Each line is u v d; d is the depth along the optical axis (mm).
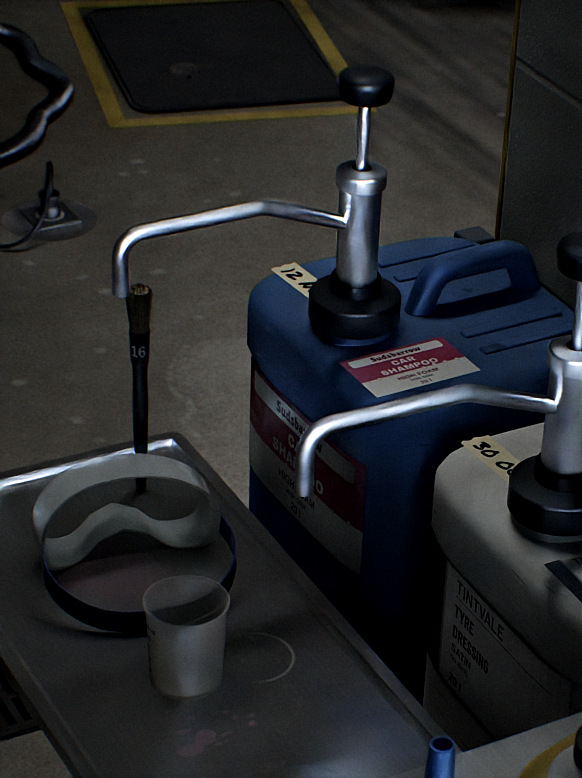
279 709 1728
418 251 1975
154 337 3591
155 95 4377
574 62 1970
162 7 4771
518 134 2082
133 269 3781
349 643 1796
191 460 2005
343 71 1732
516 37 2044
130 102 4341
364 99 1720
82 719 1701
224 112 4355
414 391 1779
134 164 4128
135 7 4761
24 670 1734
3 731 2745
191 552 1897
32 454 3274
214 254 3848
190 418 3390
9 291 3686
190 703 1726
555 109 2016
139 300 1856
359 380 1781
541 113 2038
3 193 3989
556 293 2090
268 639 1802
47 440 3309
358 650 1785
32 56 4424
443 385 1789
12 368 3478
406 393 1776
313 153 4224
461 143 4310
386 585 1866
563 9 1966
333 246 3905
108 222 3922
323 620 1826
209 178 4100
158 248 3852
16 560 1869
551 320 1889
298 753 1685
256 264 3828
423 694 1940
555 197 2051
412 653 1913
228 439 3347
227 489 1968
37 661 1757
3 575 1850
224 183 4087
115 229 3901
